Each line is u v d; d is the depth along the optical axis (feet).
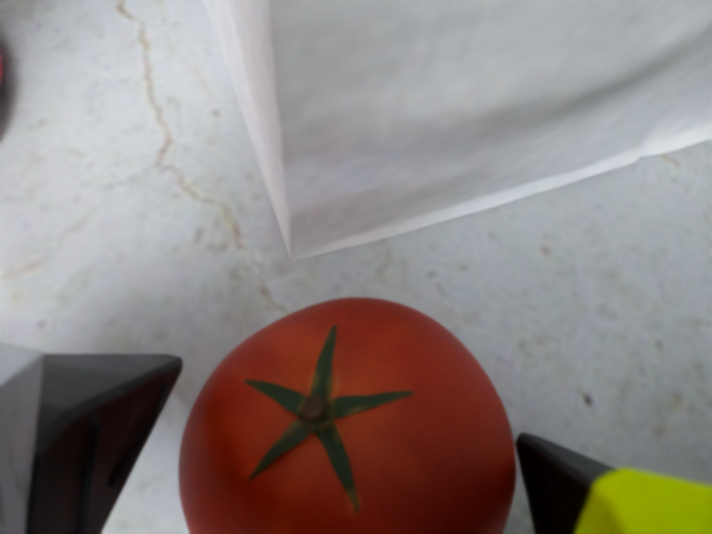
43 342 0.503
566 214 0.574
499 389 0.519
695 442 0.518
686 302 0.556
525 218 0.569
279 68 0.270
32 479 0.189
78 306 0.514
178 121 0.573
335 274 0.539
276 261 0.539
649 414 0.522
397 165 0.416
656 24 0.341
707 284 0.563
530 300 0.545
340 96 0.308
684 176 0.595
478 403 0.348
